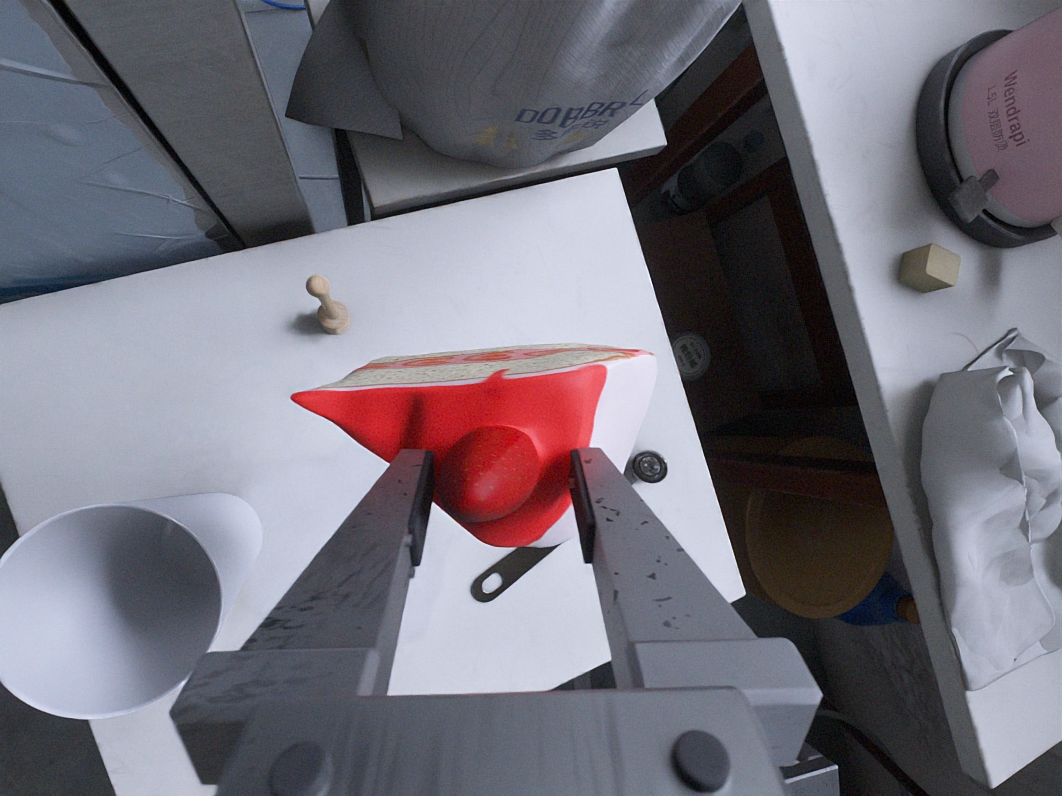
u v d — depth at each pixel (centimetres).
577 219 44.3
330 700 6.5
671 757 6.0
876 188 42.9
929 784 110.4
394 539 11.3
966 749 45.1
